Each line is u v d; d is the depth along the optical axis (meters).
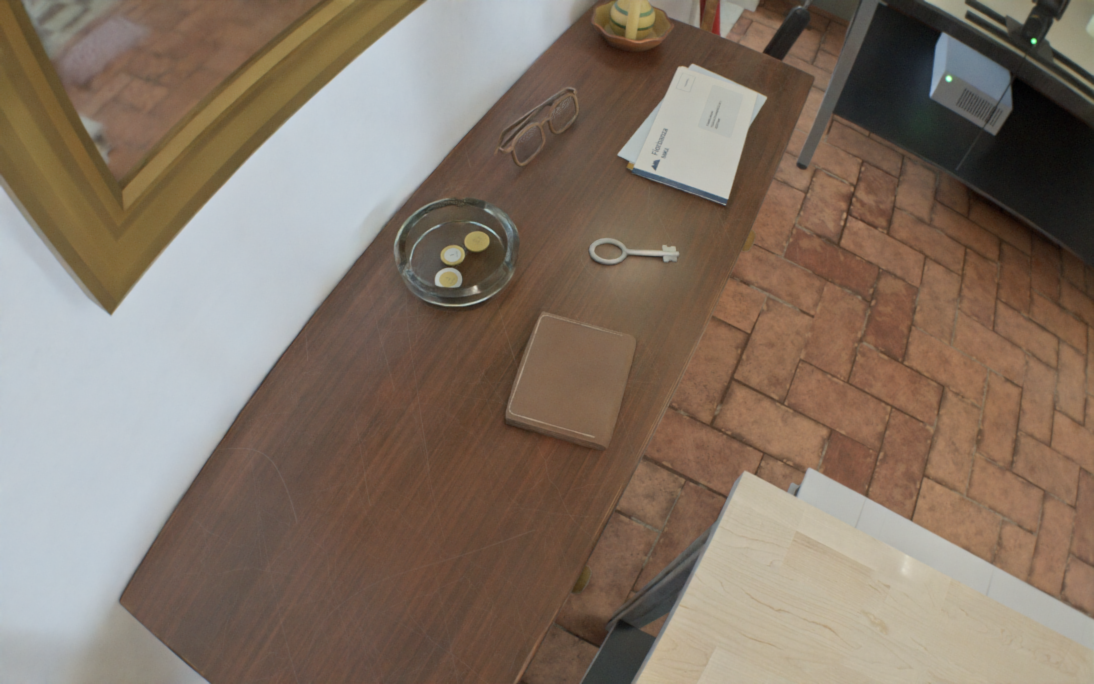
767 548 0.490
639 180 0.729
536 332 0.613
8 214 0.270
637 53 0.843
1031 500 1.410
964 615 0.461
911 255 1.757
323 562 0.523
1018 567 1.326
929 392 1.548
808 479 0.521
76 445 0.391
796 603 0.469
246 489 0.547
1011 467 1.455
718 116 0.784
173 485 0.525
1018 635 0.449
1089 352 1.639
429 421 0.587
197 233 0.435
